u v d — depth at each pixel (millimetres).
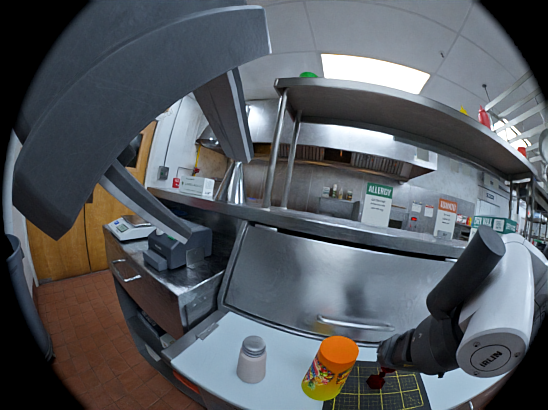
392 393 141
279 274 439
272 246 475
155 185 2056
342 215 2942
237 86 60
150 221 53
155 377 490
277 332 362
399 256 389
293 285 420
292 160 740
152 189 690
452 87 814
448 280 89
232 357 252
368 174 2868
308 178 3202
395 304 339
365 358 266
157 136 1873
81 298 636
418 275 352
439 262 346
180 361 195
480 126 277
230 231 853
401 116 534
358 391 171
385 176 2678
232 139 90
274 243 478
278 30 934
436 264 347
